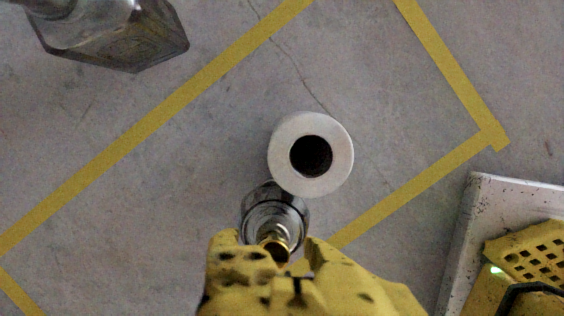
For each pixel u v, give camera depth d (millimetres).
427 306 261
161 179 248
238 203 250
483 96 239
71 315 263
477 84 238
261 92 239
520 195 231
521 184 230
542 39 234
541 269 225
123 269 258
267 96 240
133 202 251
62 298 261
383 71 237
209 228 253
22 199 250
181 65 237
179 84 239
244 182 248
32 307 262
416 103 240
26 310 262
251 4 231
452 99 240
